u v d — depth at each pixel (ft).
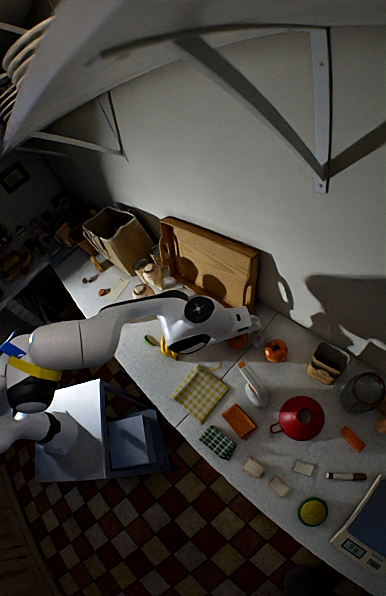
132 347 3.095
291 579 2.131
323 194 1.257
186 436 2.227
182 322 1.805
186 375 2.651
